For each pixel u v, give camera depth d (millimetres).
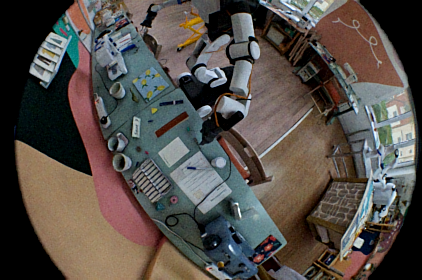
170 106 716
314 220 1251
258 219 689
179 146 690
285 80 1803
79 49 422
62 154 243
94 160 478
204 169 681
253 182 823
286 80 1807
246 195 702
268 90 1703
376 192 1006
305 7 956
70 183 240
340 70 1108
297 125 1692
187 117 719
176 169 670
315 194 1584
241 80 435
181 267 464
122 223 422
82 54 499
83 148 416
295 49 1607
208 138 581
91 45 709
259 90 1677
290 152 1605
